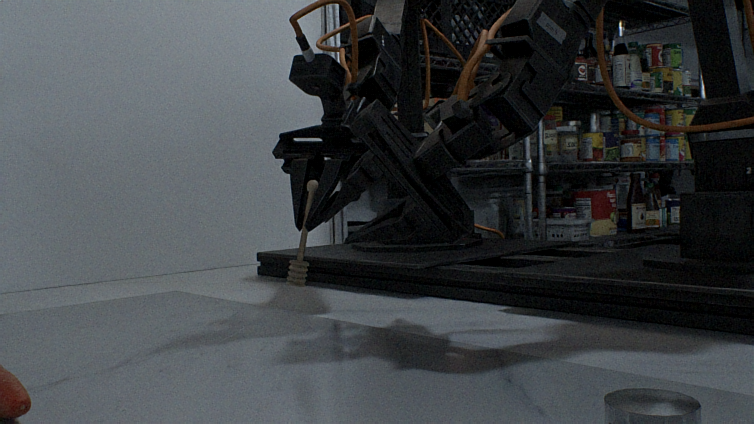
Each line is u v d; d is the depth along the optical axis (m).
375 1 1.008
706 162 0.795
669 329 0.669
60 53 1.181
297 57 0.710
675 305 0.687
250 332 0.728
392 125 0.644
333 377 0.541
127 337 0.727
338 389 0.508
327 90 0.724
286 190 1.492
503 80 0.591
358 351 0.625
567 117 3.234
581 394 0.474
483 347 0.622
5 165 1.124
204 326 0.771
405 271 0.960
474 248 1.094
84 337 0.735
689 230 0.771
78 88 1.201
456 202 0.665
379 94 0.816
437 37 1.965
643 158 2.768
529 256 1.004
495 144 0.633
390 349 0.628
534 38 0.590
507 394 0.480
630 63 2.708
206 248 1.365
